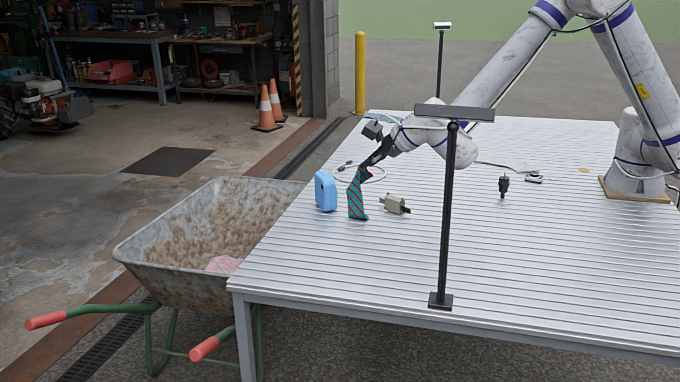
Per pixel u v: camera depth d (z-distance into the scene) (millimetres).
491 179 2106
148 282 2041
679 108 1612
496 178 2115
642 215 1795
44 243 3368
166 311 2693
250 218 2602
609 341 1229
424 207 1876
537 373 2257
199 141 5257
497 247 1608
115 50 7346
